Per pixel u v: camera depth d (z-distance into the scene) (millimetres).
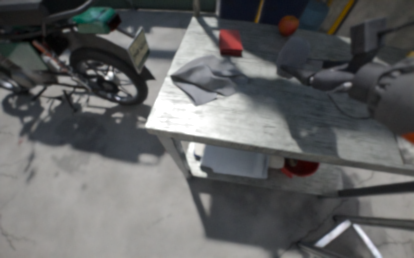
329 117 377
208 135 357
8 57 846
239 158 824
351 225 846
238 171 799
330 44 518
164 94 411
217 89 403
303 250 855
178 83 417
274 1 544
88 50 826
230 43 472
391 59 489
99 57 845
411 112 144
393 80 158
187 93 409
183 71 393
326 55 489
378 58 490
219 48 483
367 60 202
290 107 391
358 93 209
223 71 409
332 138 351
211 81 387
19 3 531
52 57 770
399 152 332
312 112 384
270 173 926
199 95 398
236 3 575
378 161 324
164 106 393
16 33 772
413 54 460
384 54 501
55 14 556
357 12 510
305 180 902
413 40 541
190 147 1006
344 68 234
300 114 381
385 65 184
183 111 386
